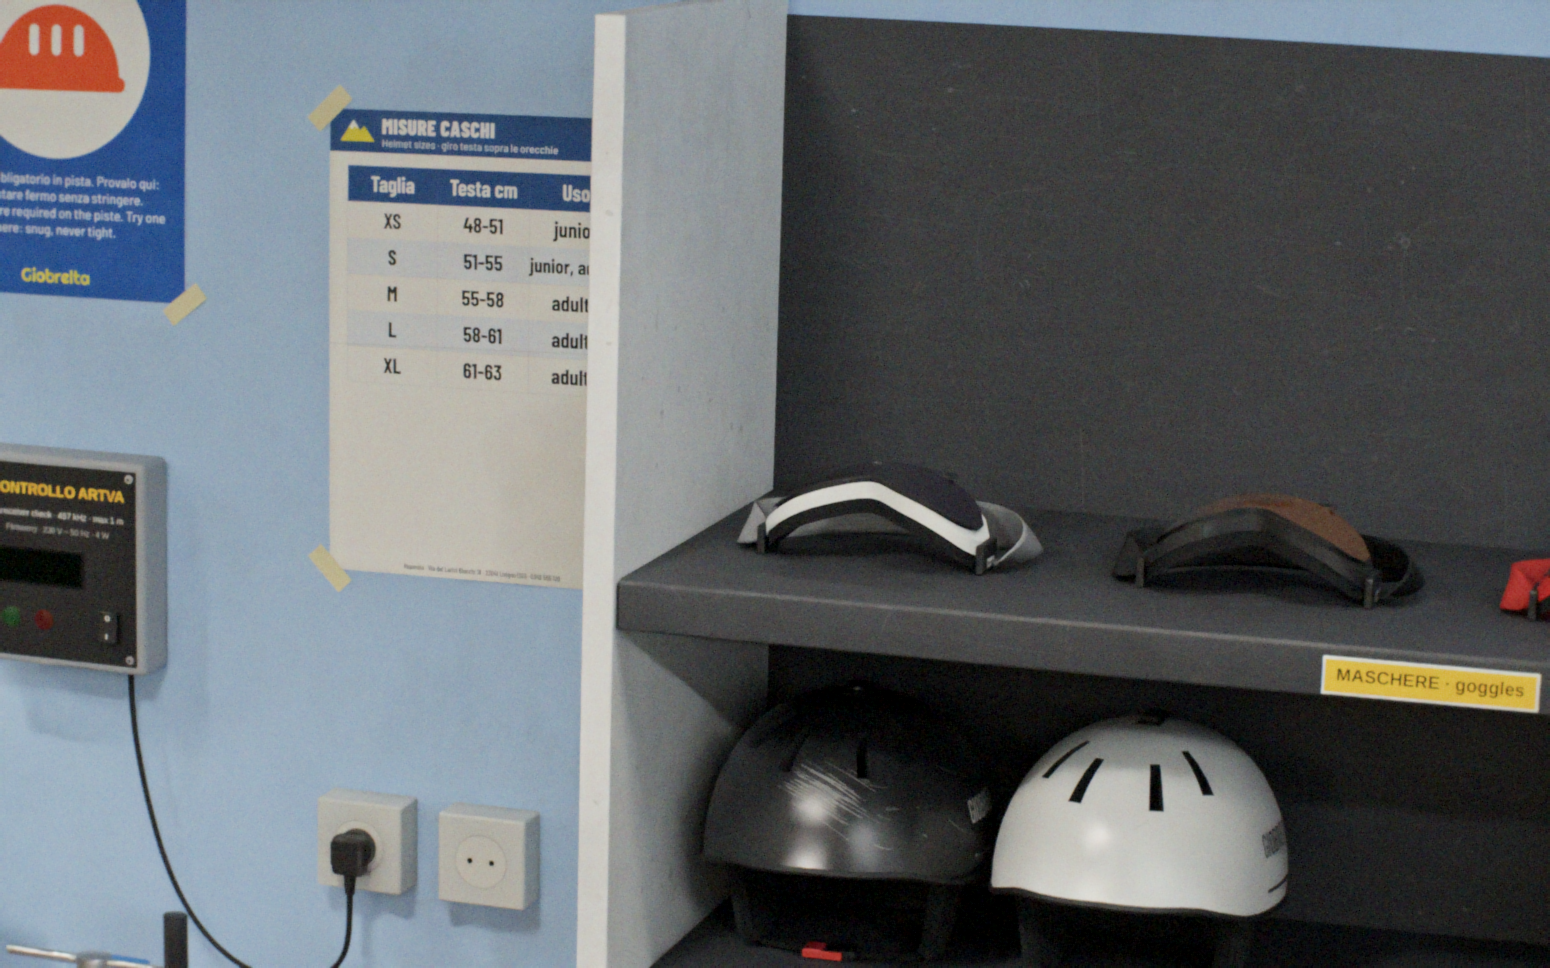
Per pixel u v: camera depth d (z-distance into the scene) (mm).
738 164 3050
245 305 3348
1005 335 3139
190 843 3457
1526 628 2745
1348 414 3065
